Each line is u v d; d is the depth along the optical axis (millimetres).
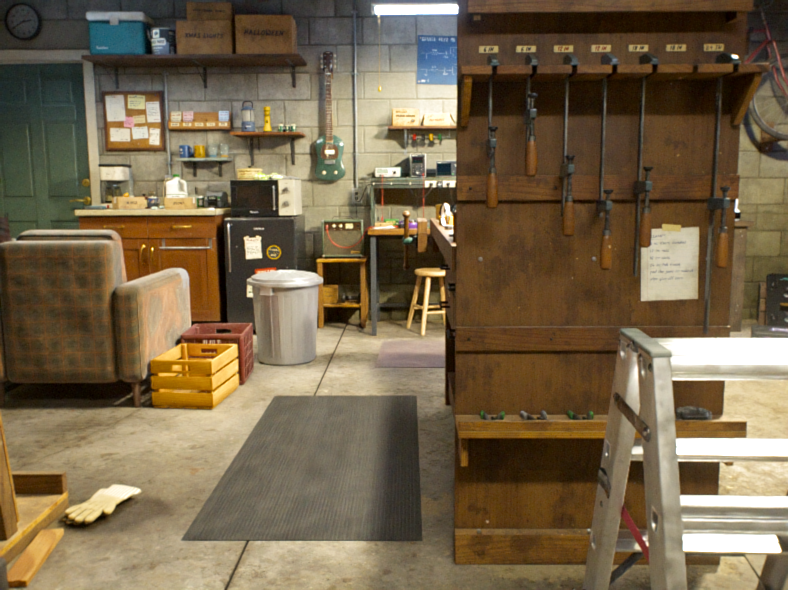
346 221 5455
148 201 5294
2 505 2024
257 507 2384
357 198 5612
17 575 1938
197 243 5178
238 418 3328
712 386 1973
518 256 1931
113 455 2869
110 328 3400
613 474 1410
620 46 1852
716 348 1260
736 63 1724
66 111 5686
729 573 1965
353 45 5530
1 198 5790
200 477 2644
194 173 5654
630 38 1848
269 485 2565
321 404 3529
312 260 5763
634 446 1421
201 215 5150
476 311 1954
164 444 2991
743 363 1156
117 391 3790
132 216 5158
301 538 2173
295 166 5660
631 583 1917
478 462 2014
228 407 3498
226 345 3793
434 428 3174
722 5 1765
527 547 2007
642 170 1895
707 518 1108
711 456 1379
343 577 1955
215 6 5205
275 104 5596
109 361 3417
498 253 1931
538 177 1888
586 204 1909
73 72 5643
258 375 4103
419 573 1973
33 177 5771
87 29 5539
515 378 1979
